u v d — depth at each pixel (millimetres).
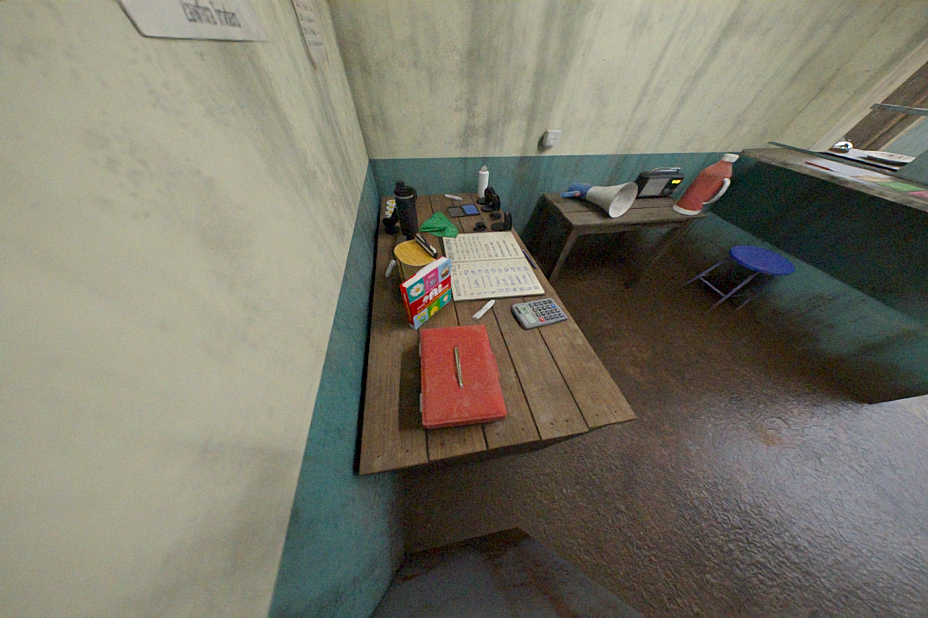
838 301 1384
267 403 287
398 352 667
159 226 195
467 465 1078
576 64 1081
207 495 203
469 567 621
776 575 875
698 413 1268
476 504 987
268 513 266
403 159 1270
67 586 126
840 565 898
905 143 3759
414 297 618
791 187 1499
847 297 1352
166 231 199
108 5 180
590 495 1018
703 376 1417
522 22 951
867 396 1332
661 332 1634
